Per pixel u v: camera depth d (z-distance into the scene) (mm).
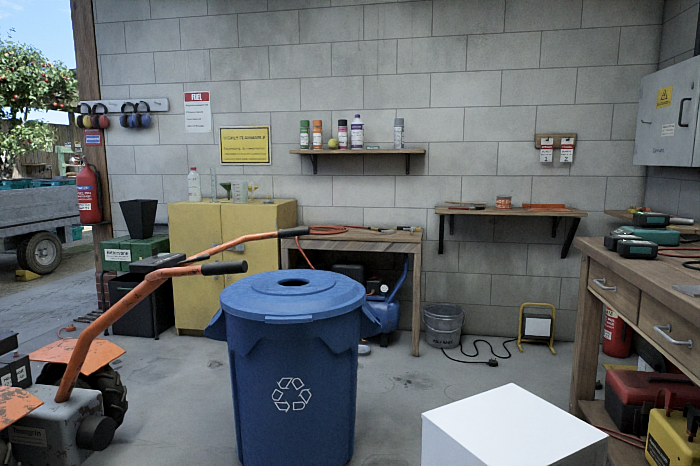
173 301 3411
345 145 3045
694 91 2070
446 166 3072
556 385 2506
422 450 1423
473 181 3054
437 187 3107
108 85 3464
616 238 1658
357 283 1944
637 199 2876
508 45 2877
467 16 2896
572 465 1262
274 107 3239
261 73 3217
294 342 1614
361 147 3031
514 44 2869
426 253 3196
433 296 3236
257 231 2950
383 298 2931
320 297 1666
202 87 3320
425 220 3160
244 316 1605
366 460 1891
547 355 2886
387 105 3083
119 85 3446
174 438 2044
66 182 5380
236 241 1699
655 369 2176
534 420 1369
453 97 2992
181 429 2112
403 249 2781
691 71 2100
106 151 3560
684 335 1172
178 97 3369
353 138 3022
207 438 2044
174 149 3444
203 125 3364
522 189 3001
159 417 2211
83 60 3467
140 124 3385
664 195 2611
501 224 3064
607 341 2873
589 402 1995
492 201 3051
